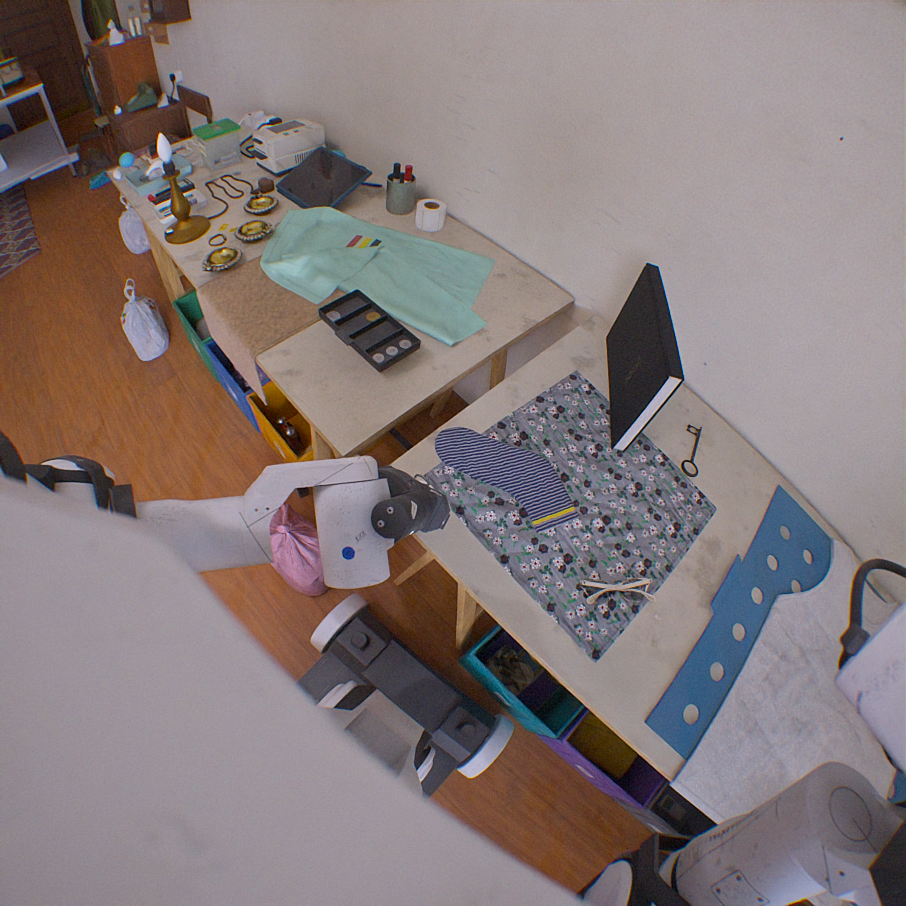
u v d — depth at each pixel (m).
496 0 0.619
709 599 0.664
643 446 0.802
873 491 0.667
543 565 0.663
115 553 0.060
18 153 2.380
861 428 0.635
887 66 0.301
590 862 0.971
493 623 1.337
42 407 1.471
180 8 1.228
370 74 0.964
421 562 0.947
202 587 0.070
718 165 0.585
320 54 1.020
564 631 0.615
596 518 0.714
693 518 0.738
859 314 0.542
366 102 1.047
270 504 0.361
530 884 0.050
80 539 0.056
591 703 0.564
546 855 0.980
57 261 1.952
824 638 0.633
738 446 0.843
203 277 0.893
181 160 1.157
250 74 1.308
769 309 0.673
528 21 0.618
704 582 0.679
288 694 0.062
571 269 0.968
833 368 0.629
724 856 0.173
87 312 1.766
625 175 0.725
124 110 1.835
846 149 0.414
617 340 0.860
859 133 0.386
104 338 1.695
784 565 0.707
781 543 0.731
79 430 1.450
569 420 0.808
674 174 0.654
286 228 1.009
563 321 1.086
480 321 0.906
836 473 0.723
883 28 0.274
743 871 0.155
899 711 0.110
